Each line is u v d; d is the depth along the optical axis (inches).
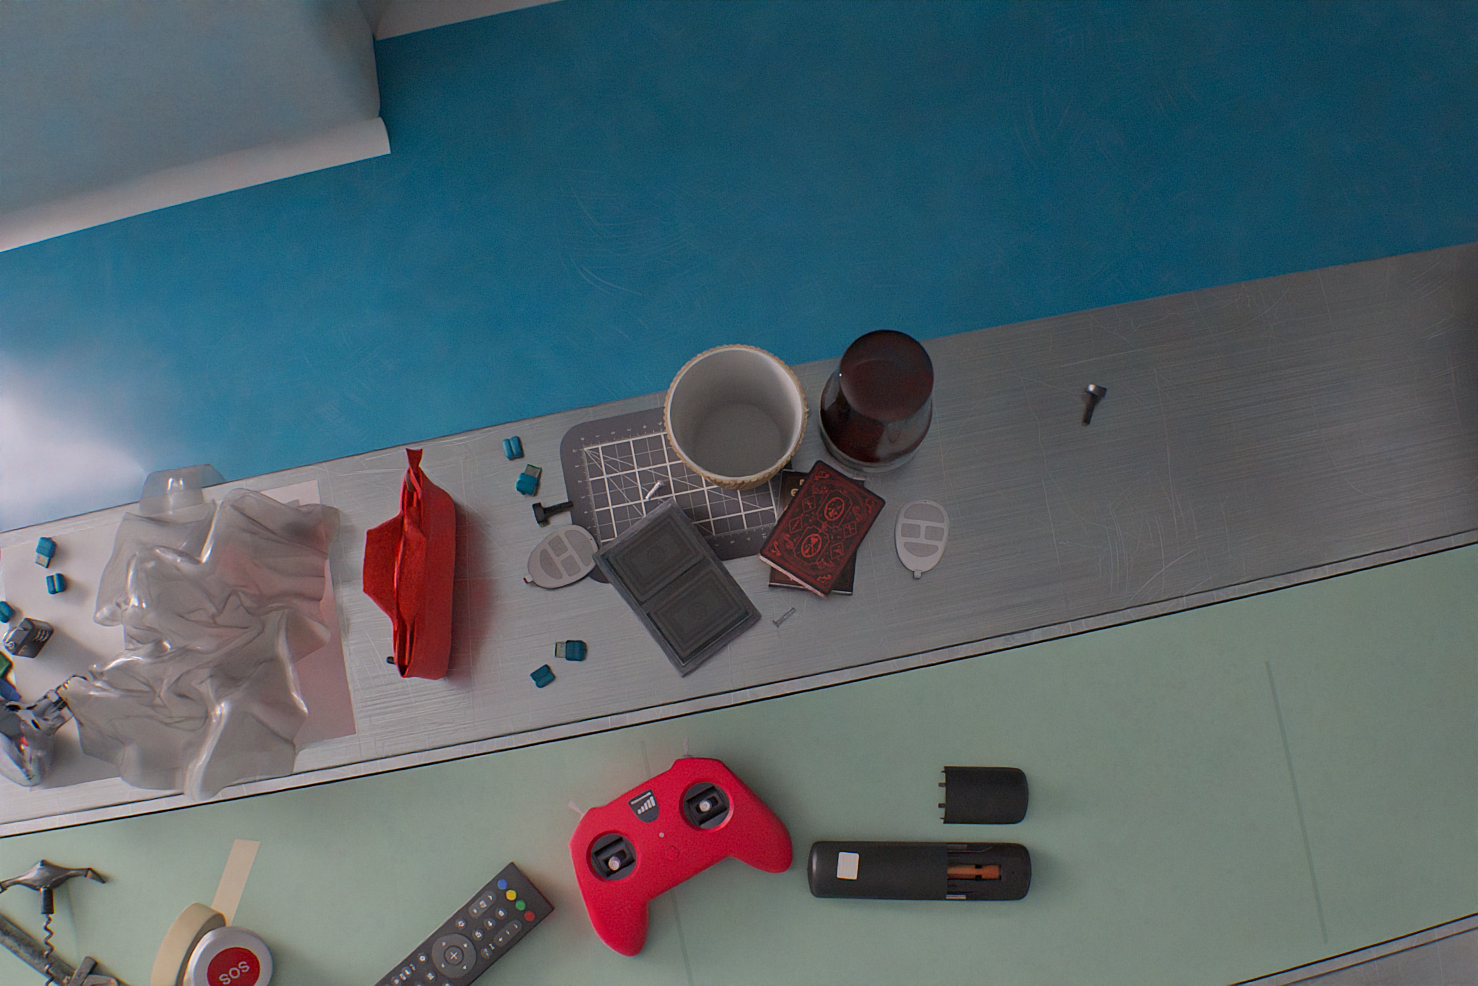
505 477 45.14
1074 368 45.84
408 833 43.18
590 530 44.77
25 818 43.16
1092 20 80.73
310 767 43.56
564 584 44.18
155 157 75.54
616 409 45.52
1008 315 77.64
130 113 70.16
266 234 78.26
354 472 45.14
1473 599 44.57
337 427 76.41
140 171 76.64
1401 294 46.37
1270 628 44.39
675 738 43.74
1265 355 45.96
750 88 79.80
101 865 42.87
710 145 79.20
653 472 45.09
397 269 77.92
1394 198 79.07
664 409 40.96
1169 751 43.73
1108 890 43.01
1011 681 44.08
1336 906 42.91
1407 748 43.75
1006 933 42.79
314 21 66.75
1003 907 42.92
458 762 43.56
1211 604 45.63
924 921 42.85
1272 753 43.73
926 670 44.13
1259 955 42.66
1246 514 45.07
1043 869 43.12
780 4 80.72
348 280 77.80
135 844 43.00
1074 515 45.04
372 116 77.96
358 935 42.63
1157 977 42.56
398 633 39.40
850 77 79.96
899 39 80.39
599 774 43.54
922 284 77.90
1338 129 79.75
